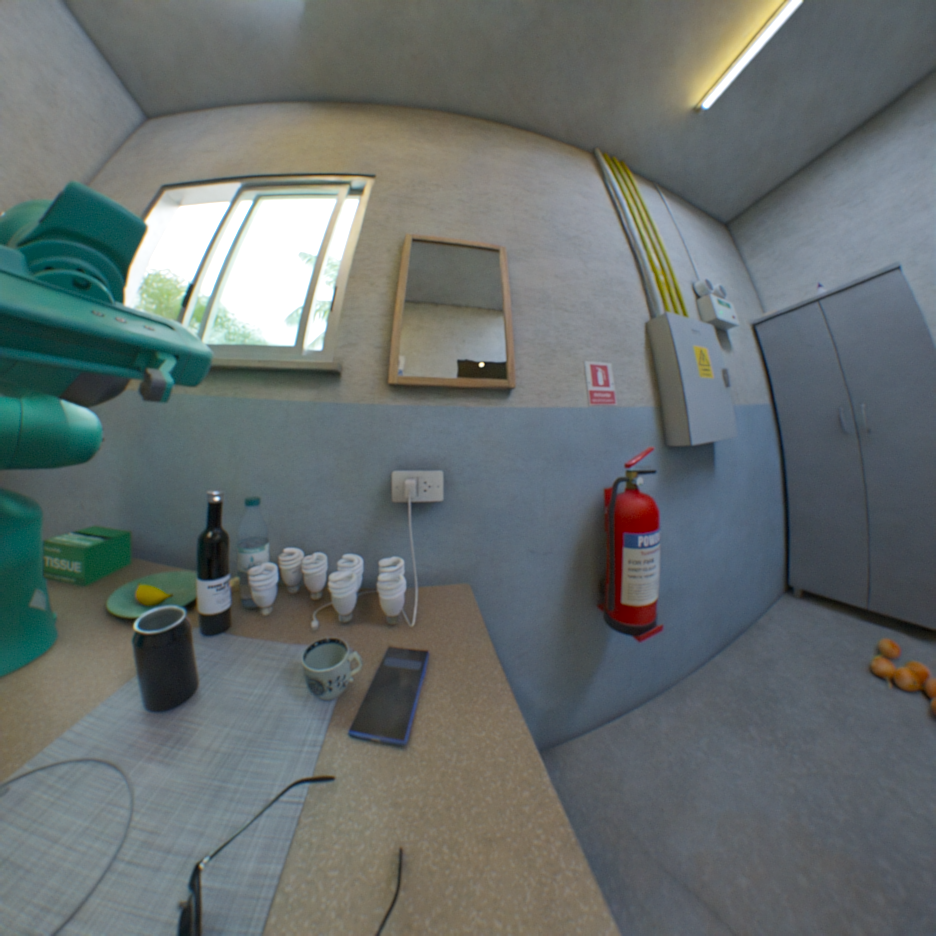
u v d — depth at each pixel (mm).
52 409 163
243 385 528
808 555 713
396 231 731
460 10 554
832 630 456
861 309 595
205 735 102
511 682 480
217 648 213
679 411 725
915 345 405
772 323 1029
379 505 543
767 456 933
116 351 98
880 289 512
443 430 619
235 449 489
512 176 930
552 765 374
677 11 443
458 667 269
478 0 520
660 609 618
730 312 969
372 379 610
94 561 227
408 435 598
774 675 424
